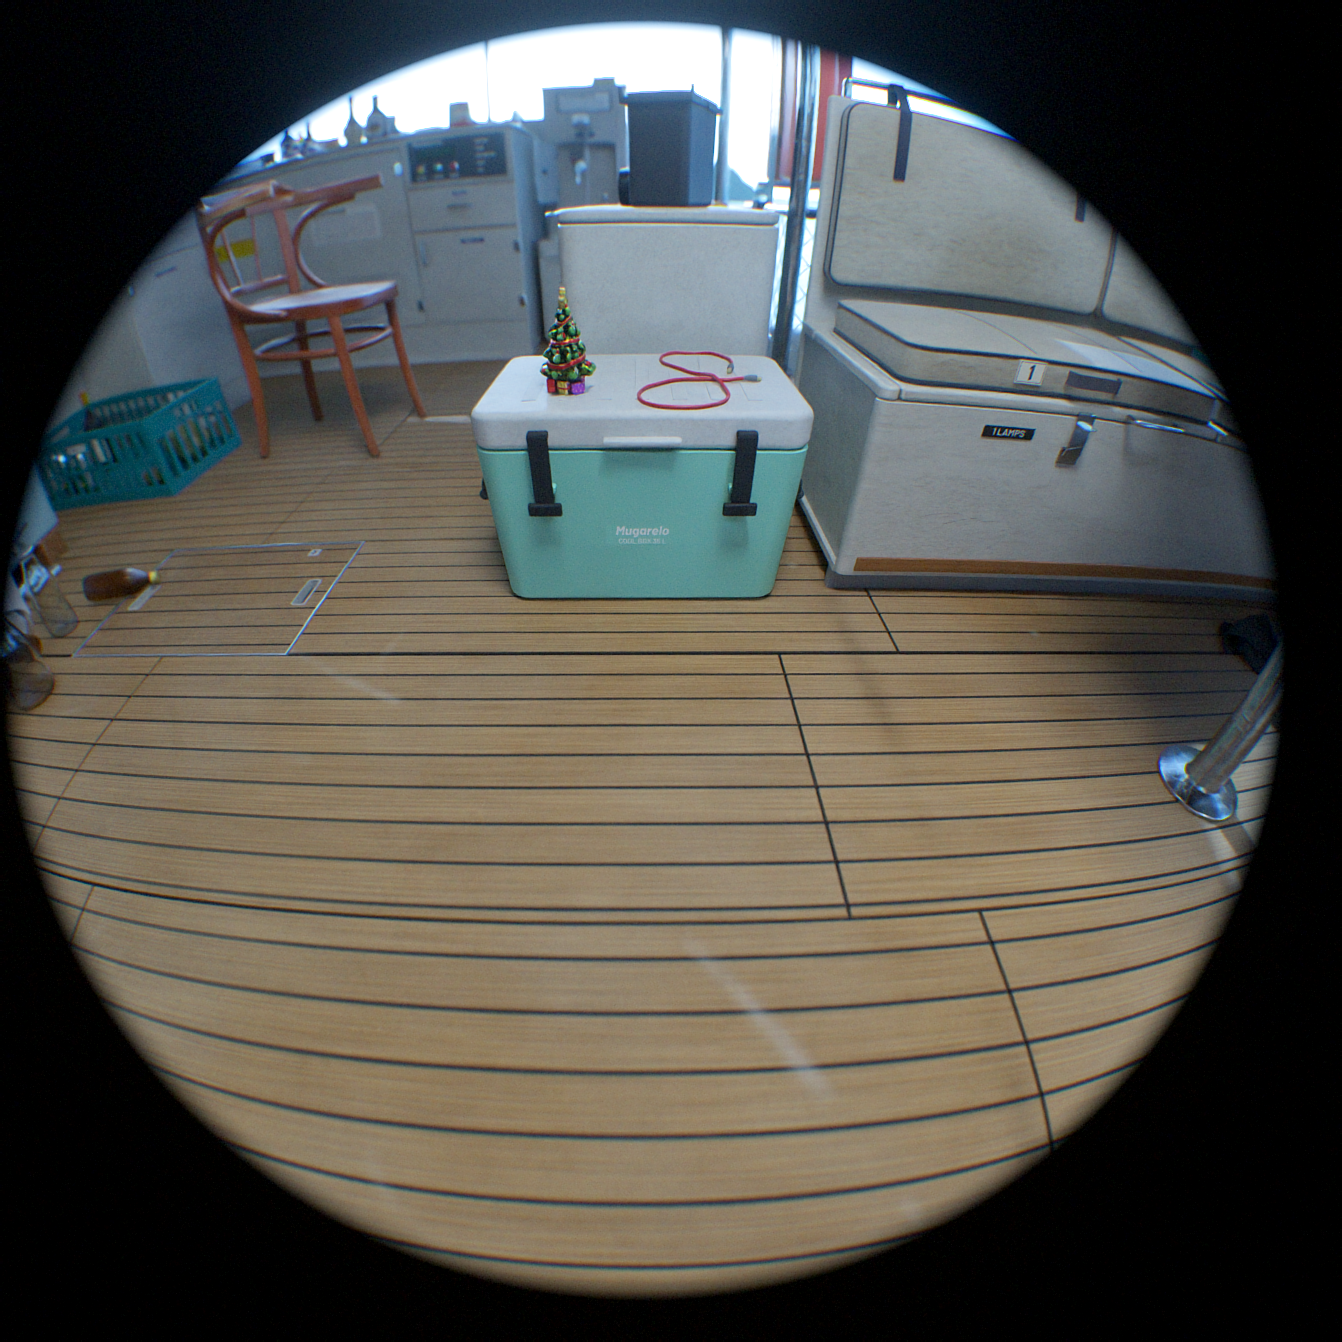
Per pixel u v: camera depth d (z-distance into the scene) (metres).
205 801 0.721
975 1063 0.494
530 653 0.957
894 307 1.007
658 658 0.946
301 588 1.112
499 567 1.160
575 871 0.661
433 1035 0.523
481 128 1.887
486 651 0.960
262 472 1.575
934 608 1.055
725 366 1.021
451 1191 0.420
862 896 0.635
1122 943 0.570
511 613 1.041
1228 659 0.946
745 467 0.857
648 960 0.584
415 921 0.612
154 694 0.877
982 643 0.977
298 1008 0.533
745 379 0.933
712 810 0.724
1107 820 0.697
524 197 2.215
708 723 0.837
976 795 0.736
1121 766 0.764
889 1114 0.467
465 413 1.908
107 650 0.968
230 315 1.361
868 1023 0.531
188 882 0.630
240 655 0.955
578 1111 0.477
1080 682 0.901
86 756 0.773
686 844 0.688
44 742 0.785
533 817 0.716
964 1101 0.468
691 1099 0.485
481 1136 0.457
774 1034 0.527
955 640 0.983
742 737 0.816
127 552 1.250
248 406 2.117
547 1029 0.531
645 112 0.947
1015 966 0.564
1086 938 0.580
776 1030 0.530
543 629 1.005
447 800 0.735
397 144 1.908
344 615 1.038
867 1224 0.395
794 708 0.867
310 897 0.627
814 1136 0.457
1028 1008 0.529
